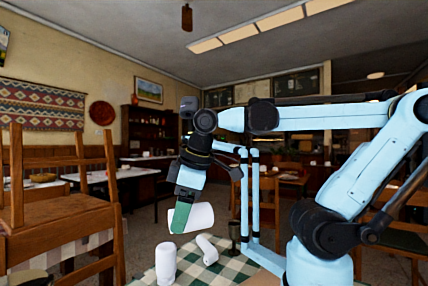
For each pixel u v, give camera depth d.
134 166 3.180
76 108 2.832
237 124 0.327
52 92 2.591
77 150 1.215
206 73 4.424
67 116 2.732
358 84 5.277
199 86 5.417
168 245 0.517
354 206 0.294
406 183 0.263
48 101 2.549
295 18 2.431
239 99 4.921
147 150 3.915
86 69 2.967
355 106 0.331
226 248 0.664
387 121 0.324
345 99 0.365
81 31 2.768
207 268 0.558
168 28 2.703
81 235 0.731
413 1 2.203
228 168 0.360
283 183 1.906
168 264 0.485
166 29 2.726
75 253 0.748
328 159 3.729
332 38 2.971
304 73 4.068
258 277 0.494
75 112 2.818
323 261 0.292
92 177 2.102
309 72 4.015
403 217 2.342
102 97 3.173
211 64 3.926
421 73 4.037
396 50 3.360
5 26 2.229
